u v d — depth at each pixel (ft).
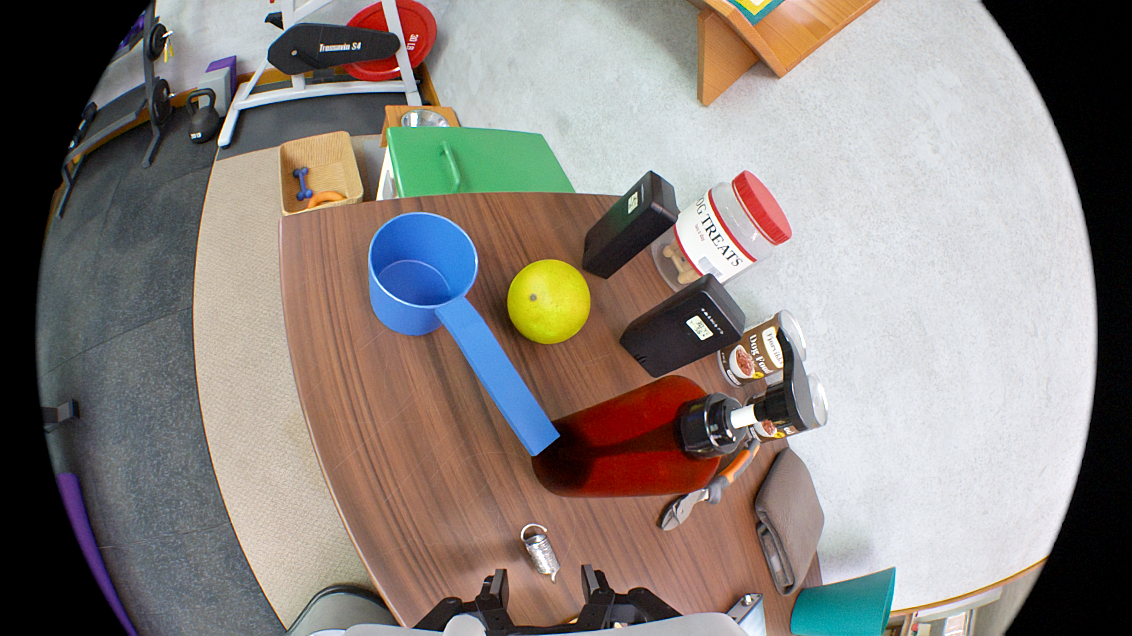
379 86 3.645
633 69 1.855
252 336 2.223
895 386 1.145
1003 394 0.579
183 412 1.558
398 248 0.842
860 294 1.245
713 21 0.951
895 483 1.135
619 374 1.164
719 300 0.925
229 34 1.578
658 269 1.519
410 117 3.314
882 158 0.959
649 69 1.770
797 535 1.194
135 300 1.357
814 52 0.987
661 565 0.950
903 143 0.836
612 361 1.170
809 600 1.152
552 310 0.873
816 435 1.545
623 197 1.153
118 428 0.925
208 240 2.101
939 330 0.913
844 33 0.797
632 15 1.675
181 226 1.870
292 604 1.529
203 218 2.087
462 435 0.825
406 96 4.047
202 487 1.460
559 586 0.773
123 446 0.921
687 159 1.811
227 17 1.283
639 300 1.364
